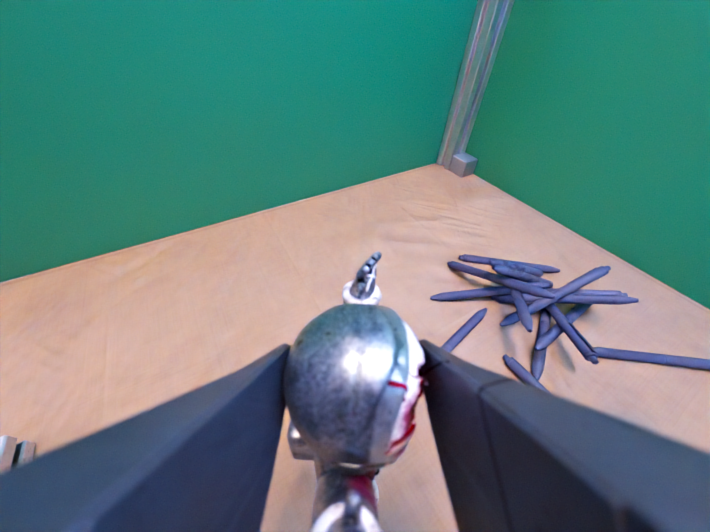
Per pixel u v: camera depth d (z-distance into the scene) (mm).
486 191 553
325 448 68
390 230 454
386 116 488
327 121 438
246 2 304
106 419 248
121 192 356
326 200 511
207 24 299
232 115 365
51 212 333
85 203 344
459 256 405
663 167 352
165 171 367
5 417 247
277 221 461
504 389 53
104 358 287
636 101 353
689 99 316
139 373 278
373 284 116
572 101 409
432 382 80
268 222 458
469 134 572
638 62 340
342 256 407
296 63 365
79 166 319
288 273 380
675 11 304
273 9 319
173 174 374
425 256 413
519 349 311
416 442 244
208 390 56
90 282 357
